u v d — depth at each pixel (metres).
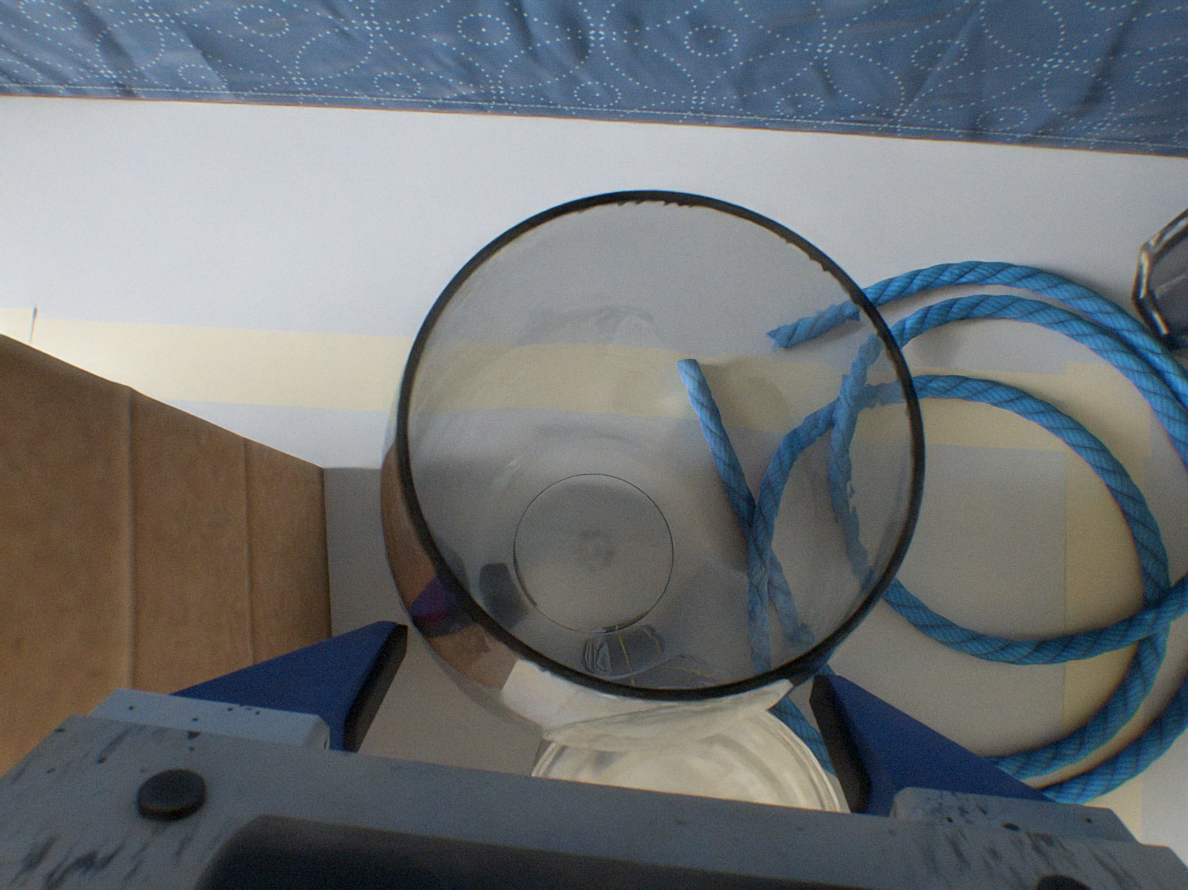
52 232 0.369
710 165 0.368
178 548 0.228
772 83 0.335
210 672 0.239
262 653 0.273
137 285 0.366
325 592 0.341
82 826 0.077
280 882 0.059
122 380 0.360
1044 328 0.356
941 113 0.347
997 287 0.359
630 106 0.360
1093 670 0.337
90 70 0.355
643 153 0.369
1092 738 0.324
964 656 0.339
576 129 0.371
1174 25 0.280
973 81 0.323
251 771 0.088
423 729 0.339
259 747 0.092
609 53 0.322
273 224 0.368
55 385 0.182
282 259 0.366
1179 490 0.346
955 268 0.350
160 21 0.318
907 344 0.356
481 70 0.340
